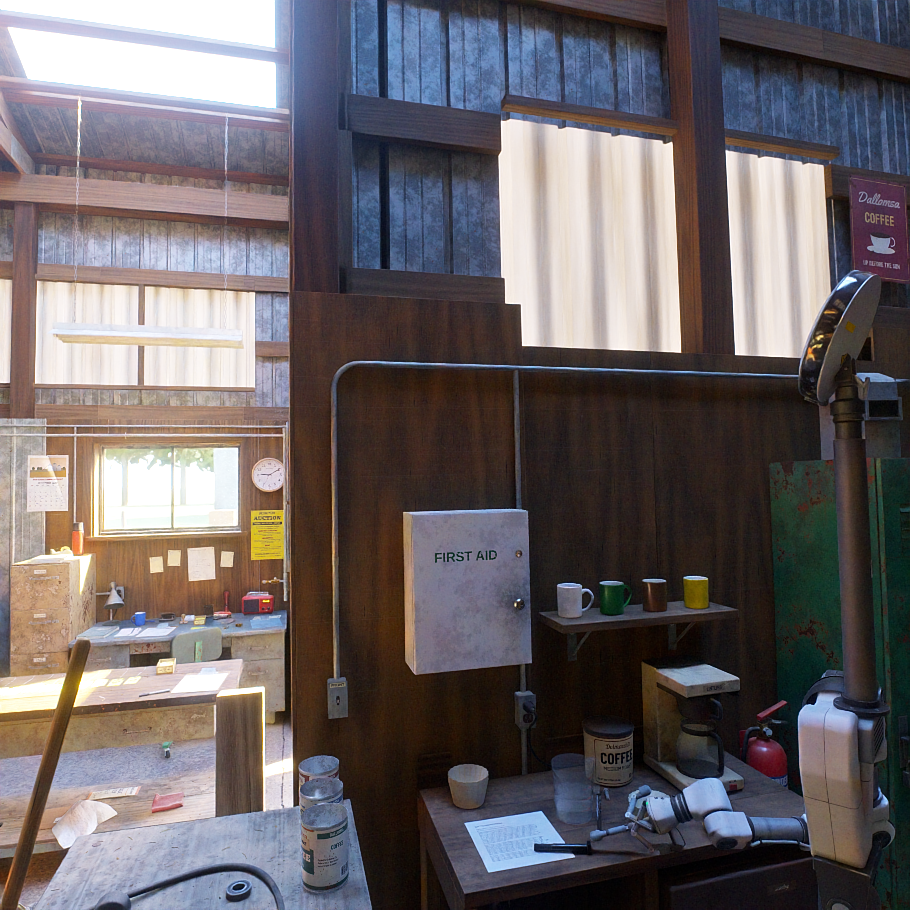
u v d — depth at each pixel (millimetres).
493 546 1873
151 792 3329
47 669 4465
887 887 1843
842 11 2790
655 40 2519
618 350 2185
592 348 2373
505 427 2062
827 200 2706
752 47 2618
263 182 5879
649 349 2437
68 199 5258
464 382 2033
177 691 3082
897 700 1847
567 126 2394
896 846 1821
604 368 2167
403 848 1906
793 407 2367
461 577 1843
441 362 2017
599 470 2142
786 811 1717
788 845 1707
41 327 5351
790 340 2615
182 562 5372
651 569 2175
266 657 4811
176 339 4461
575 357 2141
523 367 2067
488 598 1861
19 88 4354
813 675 2119
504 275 2300
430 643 1809
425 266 2218
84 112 5038
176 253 5667
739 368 2313
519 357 2087
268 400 5811
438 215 2240
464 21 2306
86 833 2910
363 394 1946
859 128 2777
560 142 2405
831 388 1185
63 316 5401
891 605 1859
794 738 2199
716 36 2381
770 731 2120
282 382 5852
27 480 5087
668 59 2530
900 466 1895
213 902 1280
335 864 1317
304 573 1873
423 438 1988
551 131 2376
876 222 2720
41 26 4336
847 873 1087
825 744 1074
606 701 2105
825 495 2071
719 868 1621
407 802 1916
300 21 1967
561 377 2123
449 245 2265
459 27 2299
